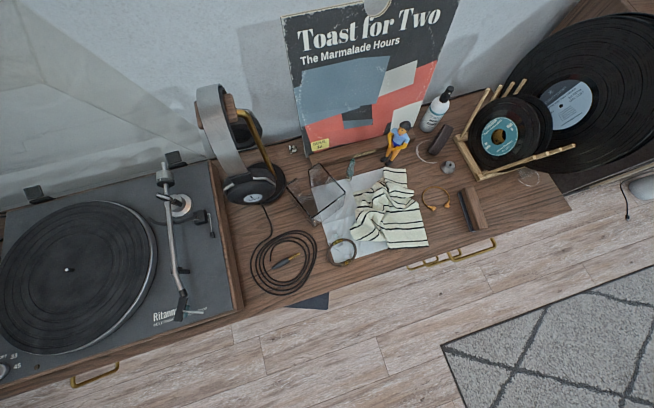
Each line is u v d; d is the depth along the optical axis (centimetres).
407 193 58.0
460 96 70.4
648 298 121.3
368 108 54.3
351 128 58.2
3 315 42.0
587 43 44.7
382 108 55.6
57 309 42.5
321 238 56.6
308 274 53.5
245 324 115.6
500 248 129.1
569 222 134.4
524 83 54.2
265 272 53.5
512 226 58.2
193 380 107.9
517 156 53.1
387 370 110.2
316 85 45.4
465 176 62.4
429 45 45.4
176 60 43.3
